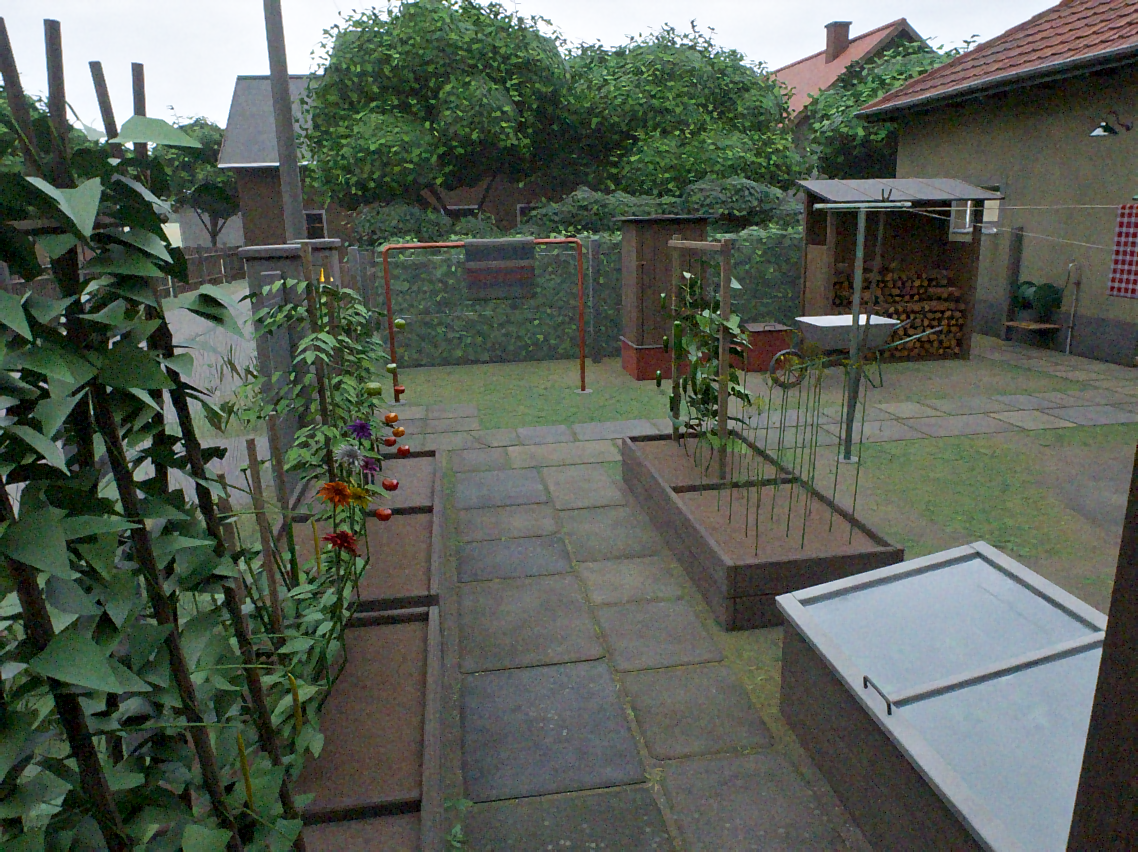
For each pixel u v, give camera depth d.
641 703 2.792
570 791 2.376
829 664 2.248
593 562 3.944
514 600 3.575
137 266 1.036
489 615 3.445
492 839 2.193
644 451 4.863
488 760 2.515
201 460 1.452
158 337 1.377
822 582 3.260
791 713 2.613
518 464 5.539
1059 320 9.109
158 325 1.322
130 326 1.313
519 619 3.403
